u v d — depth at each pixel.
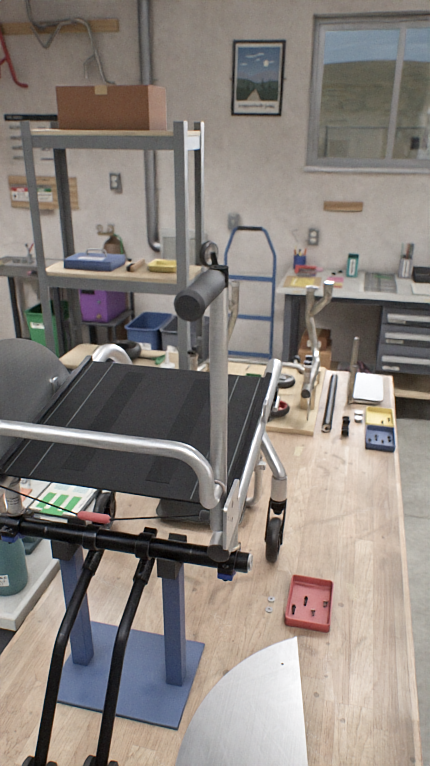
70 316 2.566
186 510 1.490
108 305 4.028
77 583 0.937
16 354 0.974
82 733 0.964
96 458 0.940
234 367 2.391
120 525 1.468
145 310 4.635
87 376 1.152
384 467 1.726
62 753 0.933
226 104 3.910
